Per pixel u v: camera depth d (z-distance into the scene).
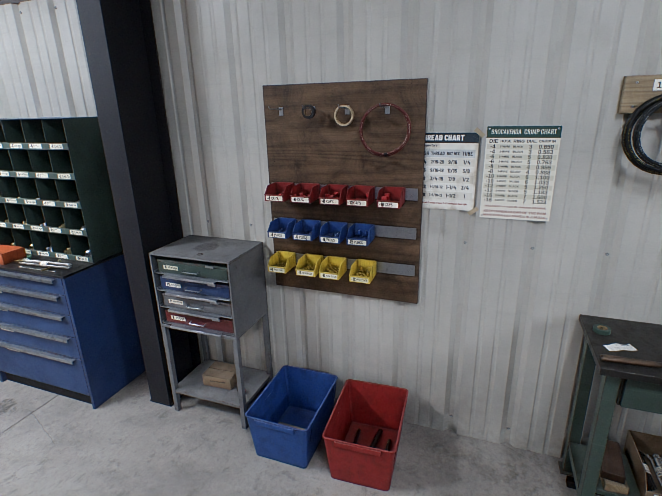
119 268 2.779
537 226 1.956
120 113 2.151
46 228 2.663
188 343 2.939
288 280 2.482
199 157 2.491
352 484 2.119
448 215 2.062
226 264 2.252
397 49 1.916
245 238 2.529
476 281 2.113
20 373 2.879
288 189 2.206
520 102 1.811
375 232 2.187
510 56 1.773
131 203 2.298
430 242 2.135
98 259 2.643
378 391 2.434
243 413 2.463
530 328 2.092
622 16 1.606
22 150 2.652
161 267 2.369
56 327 2.578
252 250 2.382
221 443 2.399
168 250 2.371
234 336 2.305
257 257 2.443
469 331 2.207
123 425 2.555
